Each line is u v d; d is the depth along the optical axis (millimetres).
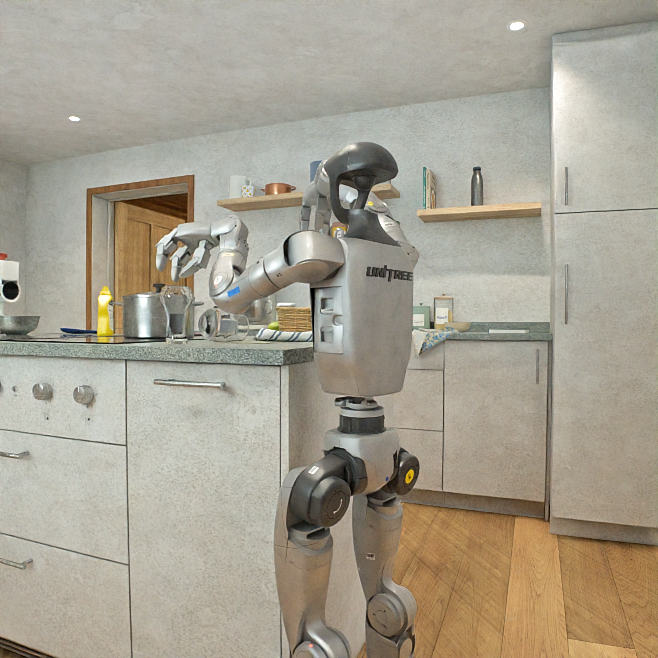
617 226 2222
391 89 2941
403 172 3169
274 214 3486
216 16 2215
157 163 3829
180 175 3755
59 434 1291
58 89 2901
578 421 2288
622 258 2217
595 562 2087
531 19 2212
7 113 3221
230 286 977
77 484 1272
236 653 1114
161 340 1405
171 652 1177
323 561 945
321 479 920
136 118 3356
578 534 2349
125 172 3938
